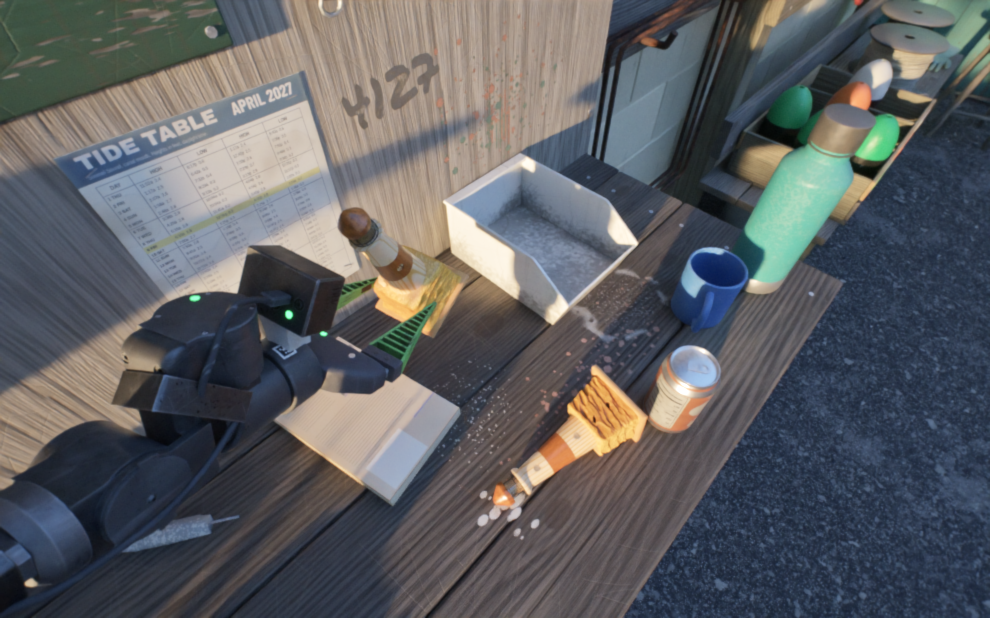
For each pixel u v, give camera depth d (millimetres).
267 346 362
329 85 498
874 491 1443
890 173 2453
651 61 1248
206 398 285
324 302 340
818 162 589
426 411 605
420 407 609
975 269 2026
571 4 707
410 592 497
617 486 566
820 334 1811
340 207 597
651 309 736
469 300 747
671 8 1067
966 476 1472
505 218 862
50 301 418
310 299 328
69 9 320
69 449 259
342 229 399
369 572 509
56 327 433
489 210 821
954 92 2604
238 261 530
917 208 2278
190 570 510
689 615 1243
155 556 518
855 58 2326
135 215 428
